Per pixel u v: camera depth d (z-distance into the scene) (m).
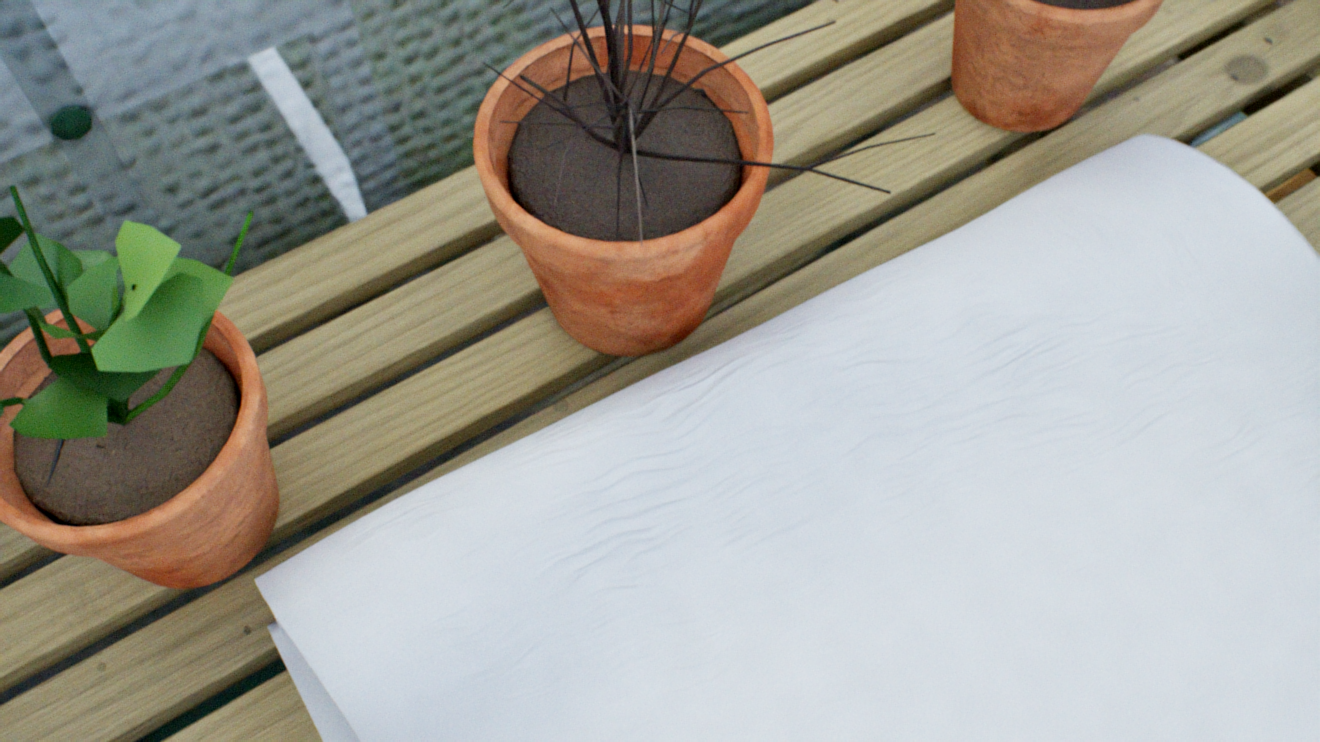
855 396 0.634
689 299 0.644
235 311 0.712
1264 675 0.596
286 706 0.594
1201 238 0.682
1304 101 0.796
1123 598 0.618
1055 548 0.631
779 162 0.771
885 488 0.638
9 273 0.433
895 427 0.641
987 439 0.651
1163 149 0.732
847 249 0.735
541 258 0.590
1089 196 0.705
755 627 0.606
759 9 1.934
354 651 0.523
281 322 0.709
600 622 0.583
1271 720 0.582
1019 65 0.721
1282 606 0.615
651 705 0.584
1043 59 0.709
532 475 0.583
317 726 0.585
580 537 0.584
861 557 0.625
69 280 0.512
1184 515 0.640
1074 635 0.608
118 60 0.940
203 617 0.617
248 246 1.718
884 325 0.641
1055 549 0.630
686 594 0.605
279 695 0.597
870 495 0.636
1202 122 0.790
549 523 0.577
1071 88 0.738
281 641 0.607
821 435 0.630
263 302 0.715
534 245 0.582
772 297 0.717
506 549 0.563
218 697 1.315
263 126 1.826
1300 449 0.652
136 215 0.735
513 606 0.556
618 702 0.580
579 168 0.610
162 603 0.636
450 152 1.807
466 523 0.563
